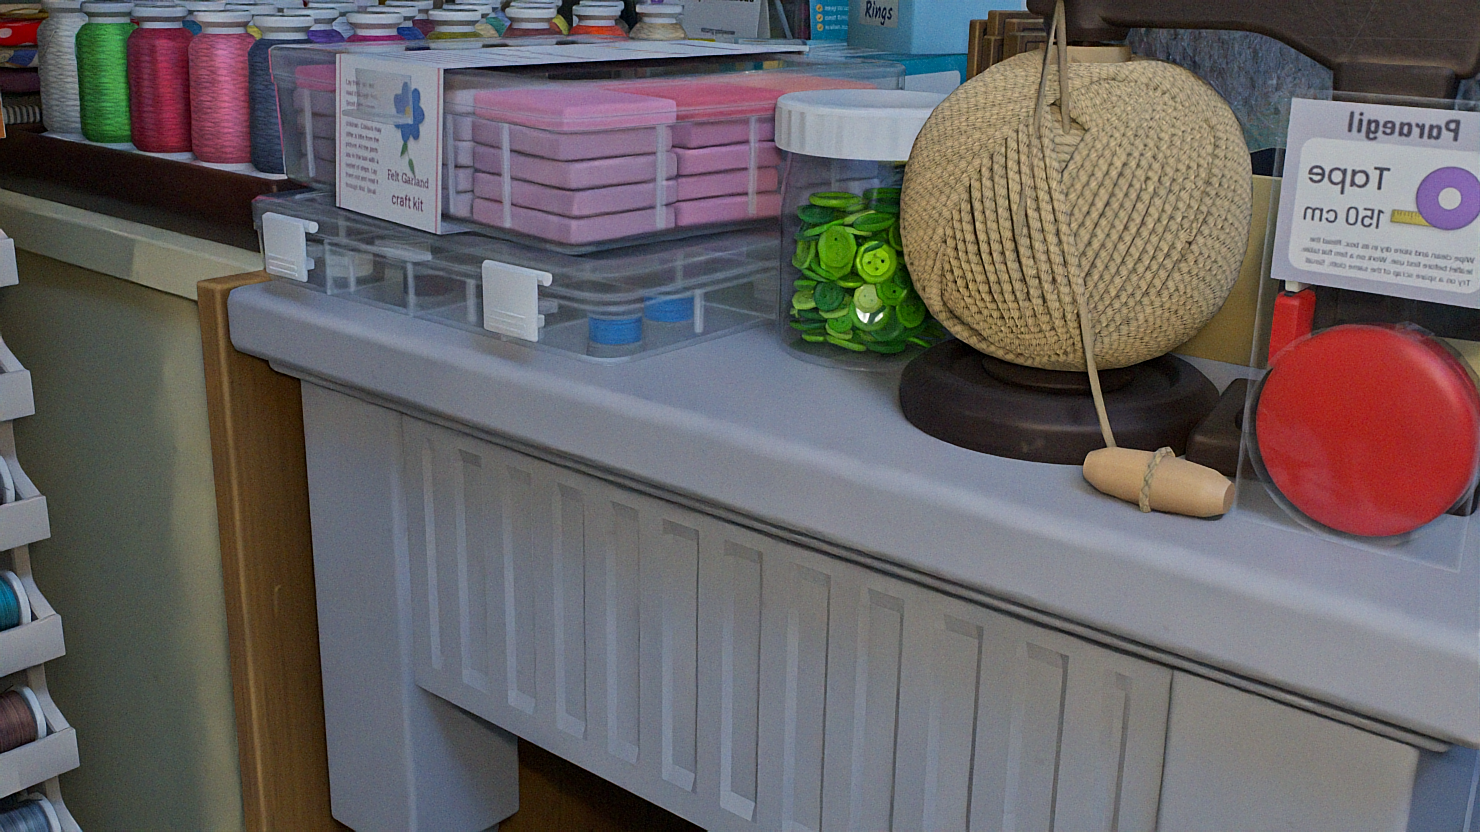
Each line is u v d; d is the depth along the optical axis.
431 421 0.564
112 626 0.841
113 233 0.725
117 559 0.819
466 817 0.671
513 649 0.585
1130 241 0.403
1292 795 0.378
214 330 0.626
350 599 0.640
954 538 0.404
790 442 0.440
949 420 0.436
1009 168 0.406
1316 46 0.396
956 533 0.403
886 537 0.419
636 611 0.535
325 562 0.646
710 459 0.456
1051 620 0.403
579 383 0.494
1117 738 0.417
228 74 0.707
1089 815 0.425
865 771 0.480
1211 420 0.425
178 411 0.741
